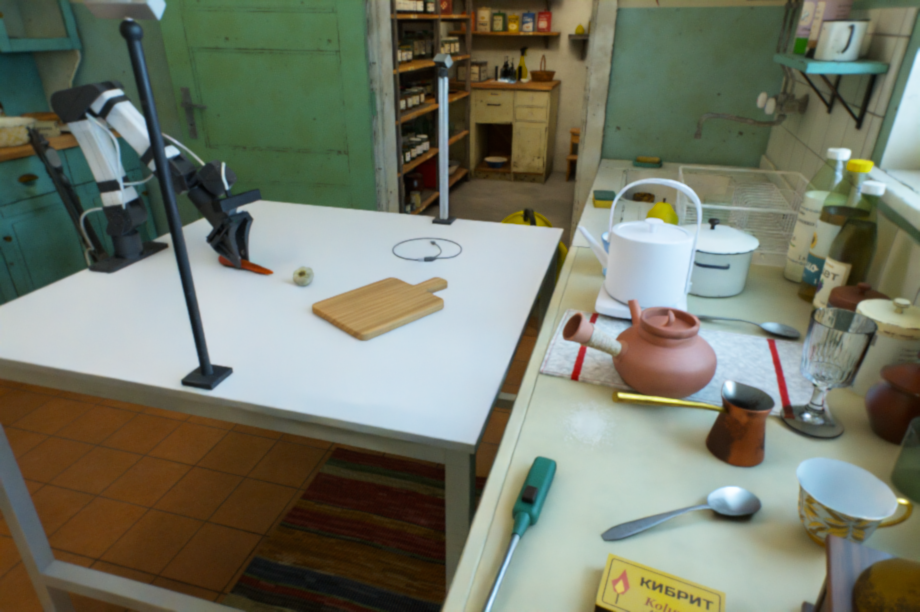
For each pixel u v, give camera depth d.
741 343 1.042
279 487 1.953
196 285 1.381
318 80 2.545
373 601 1.571
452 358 1.090
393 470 2.020
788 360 0.992
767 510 0.696
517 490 0.721
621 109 2.352
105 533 1.785
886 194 1.097
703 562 0.629
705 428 0.833
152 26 2.767
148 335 1.164
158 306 1.280
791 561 0.632
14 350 1.111
